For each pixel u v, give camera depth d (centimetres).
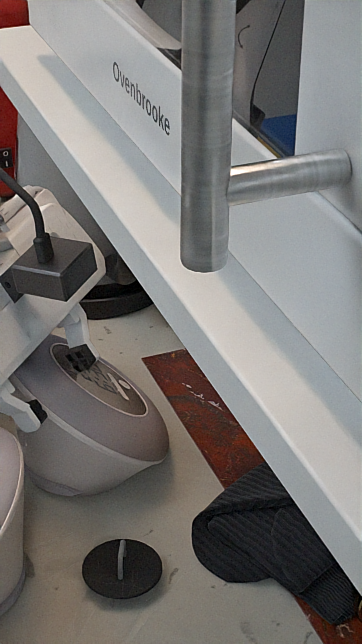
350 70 27.3
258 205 34.2
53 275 74.5
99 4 45.1
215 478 91.0
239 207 35.6
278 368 34.4
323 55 28.5
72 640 76.9
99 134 49.1
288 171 27.6
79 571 82.3
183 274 39.1
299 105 30.3
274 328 36.3
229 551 82.5
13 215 84.6
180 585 81.2
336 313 30.7
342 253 29.6
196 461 92.8
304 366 34.5
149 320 110.6
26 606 79.4
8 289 79.0
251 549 81.0
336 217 29.7
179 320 38.3
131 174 45.7
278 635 77.4
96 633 77.4
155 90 40.8
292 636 77.3
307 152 30.4
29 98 52.8
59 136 49.0
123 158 47.0
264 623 78.3
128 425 84.7
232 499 83.5
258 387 33.6
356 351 30.0
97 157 47.1
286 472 32.0
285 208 32.4
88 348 86.5
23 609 79.2
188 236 27.6
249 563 81.4
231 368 34.6
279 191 27.7
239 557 82.0
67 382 84.0
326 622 78.0
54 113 51.0
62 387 83.3
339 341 30.8
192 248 27.7
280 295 33.9
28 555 83.6
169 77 39.2
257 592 80.7
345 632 77.2
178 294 38.1
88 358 86.3
